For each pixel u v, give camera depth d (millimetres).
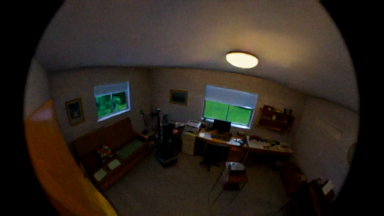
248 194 1425
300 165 1273
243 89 2391
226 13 266
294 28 143
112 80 1833
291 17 102
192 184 1793
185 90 2877
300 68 467
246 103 2418
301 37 158
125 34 446
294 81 985
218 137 2416
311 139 1155
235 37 485
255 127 2450
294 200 555
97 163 1193
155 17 324
